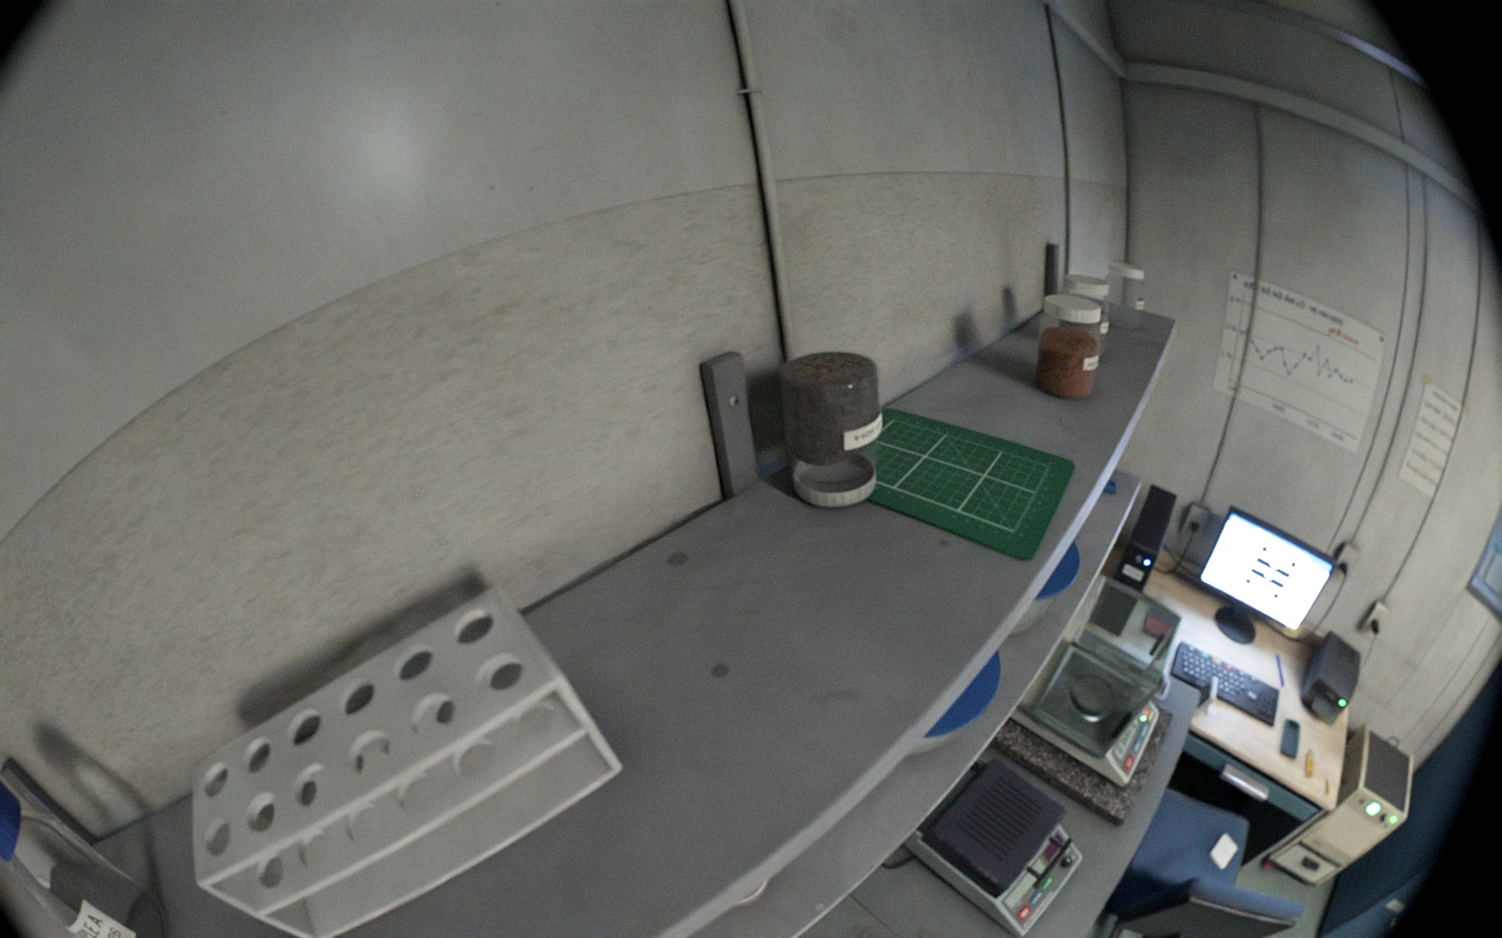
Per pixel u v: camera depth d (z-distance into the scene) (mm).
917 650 231
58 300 82
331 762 135
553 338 268
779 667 241
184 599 174
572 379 284
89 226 84
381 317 208
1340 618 652
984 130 438
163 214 114
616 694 241
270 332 175
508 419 269
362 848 133
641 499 346
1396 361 352
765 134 283
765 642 256
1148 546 994
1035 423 385
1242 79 439
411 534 256
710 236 302
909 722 200
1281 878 542
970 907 631
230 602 195
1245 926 296
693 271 305
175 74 82
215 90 104
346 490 225
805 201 336
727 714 223
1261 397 824
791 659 243
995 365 497
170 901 99
